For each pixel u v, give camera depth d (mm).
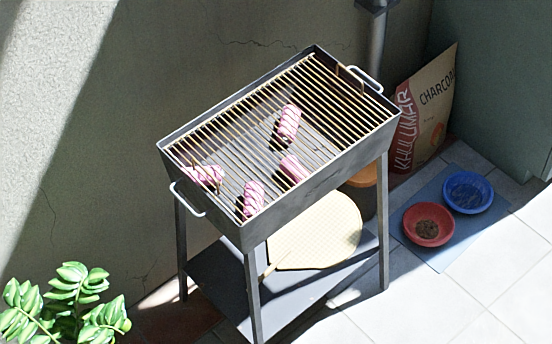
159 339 2239
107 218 1978
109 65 1669
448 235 2373
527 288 2323
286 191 1818
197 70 1870
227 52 1904
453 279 2343
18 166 1667
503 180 2551
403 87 2300
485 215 2469
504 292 2318
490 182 2547
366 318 2271
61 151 1727
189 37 1783
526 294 2312
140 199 2022
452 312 2280
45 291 1986
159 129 1906
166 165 1773
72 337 1803
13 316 1705
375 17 2109
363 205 2392
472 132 2582
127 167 1911
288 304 2077
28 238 1824
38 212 1794
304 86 1979
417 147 2491
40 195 1765
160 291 2327
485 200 2473
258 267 2142
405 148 2465
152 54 1736
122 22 1621
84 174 1822
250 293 1835
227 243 2187
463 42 2387
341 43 2214
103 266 2089
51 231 1864
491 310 2282
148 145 1914
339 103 1953
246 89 1840
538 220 2461
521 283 2333
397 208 2491
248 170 1854
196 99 1932
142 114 1832
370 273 2356
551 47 2133
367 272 2359
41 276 1940
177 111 1911
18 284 1771
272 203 1661
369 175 2315
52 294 1745
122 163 1889
